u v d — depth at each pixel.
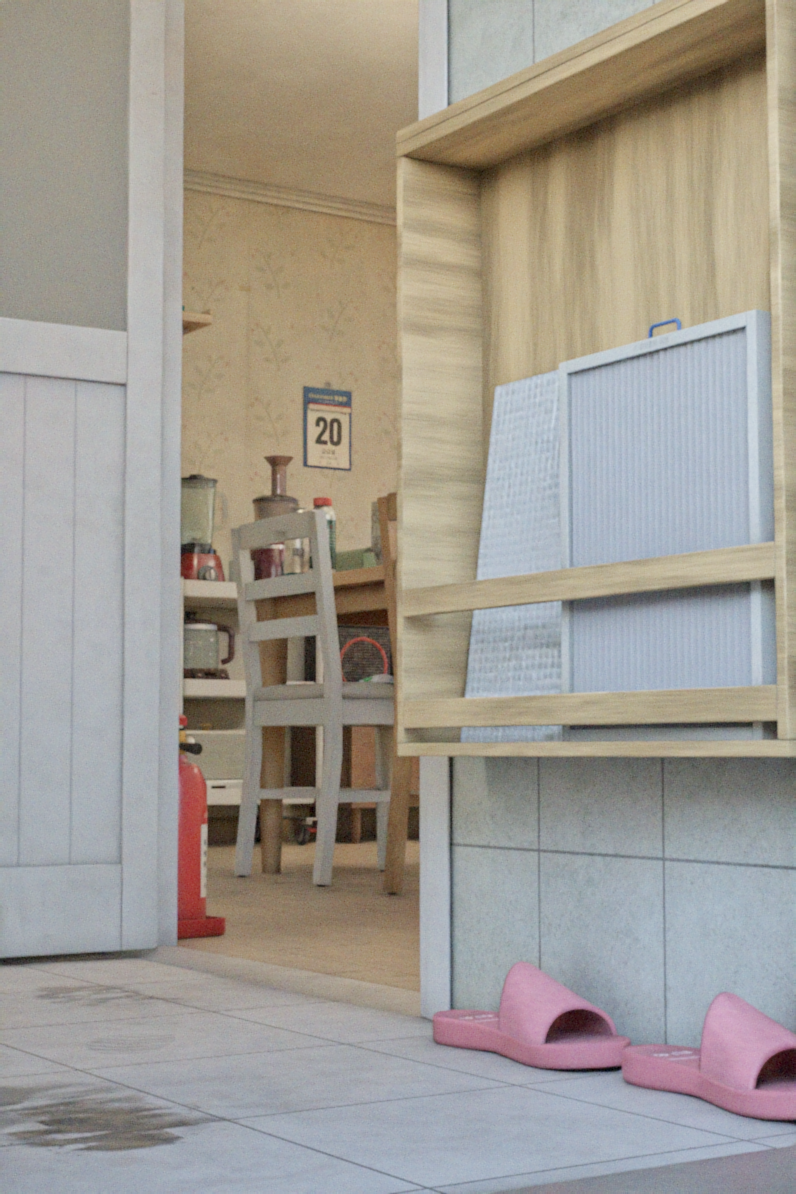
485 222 2.158
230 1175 1.382
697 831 1.830
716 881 1.805
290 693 4.568
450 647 2.103
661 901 1.869
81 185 2.897
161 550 3.032
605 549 1.821
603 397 1.832
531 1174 1.384
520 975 1.929
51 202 2.871
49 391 2.841
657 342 1.763
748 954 1.765
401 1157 1.443
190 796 3.172
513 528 2.041
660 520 1.762
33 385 2.829
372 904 3.846
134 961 2.800
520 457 2.052
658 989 1.867
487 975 2.103
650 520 1.768
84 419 2.866
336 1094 1.709
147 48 2.951
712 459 1.702
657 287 1.905
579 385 1.865
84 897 2.807
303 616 4.752
